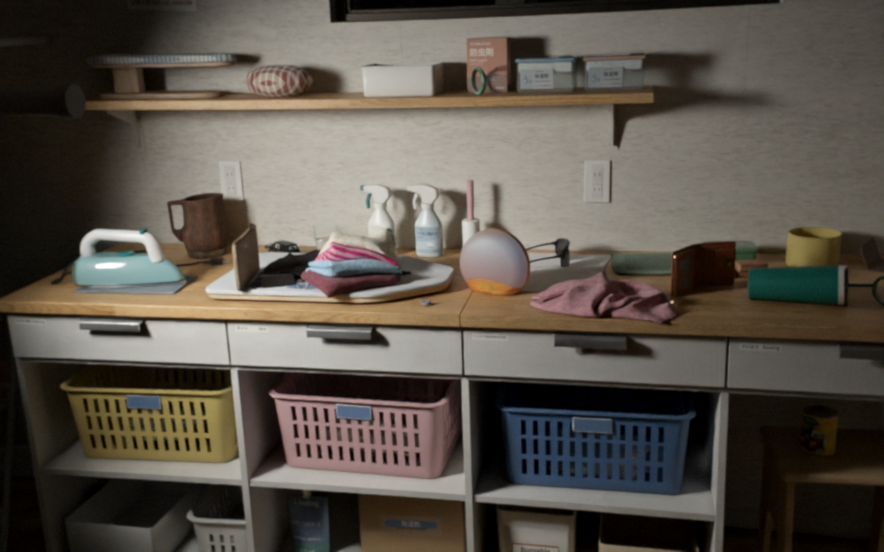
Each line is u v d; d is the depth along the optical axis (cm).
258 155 273.1
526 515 231.6
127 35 270.9
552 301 212.3
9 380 282.1
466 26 250.3
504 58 240.9
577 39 245.4
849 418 259.1
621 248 258.6
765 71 238.4
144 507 286.7
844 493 265.4
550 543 232.9
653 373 206.6
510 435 226.2
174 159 278.9
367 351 219.6
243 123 271.2
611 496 224.3
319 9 257.2
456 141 259.6
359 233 273.4
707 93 242.6
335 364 222.3
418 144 262.1
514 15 252.3
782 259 243.7
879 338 192.2
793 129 240.9
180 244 284.9
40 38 271.8
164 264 239.1
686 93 243.6
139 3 267.4
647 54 242.9
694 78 242.2
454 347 214.7
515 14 252.2
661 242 255.8
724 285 223.8
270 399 252.2
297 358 224.0
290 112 267.3
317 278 218.9
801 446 228.2
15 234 297.4
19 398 283.3
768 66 237.9
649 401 252.1
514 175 259.0
